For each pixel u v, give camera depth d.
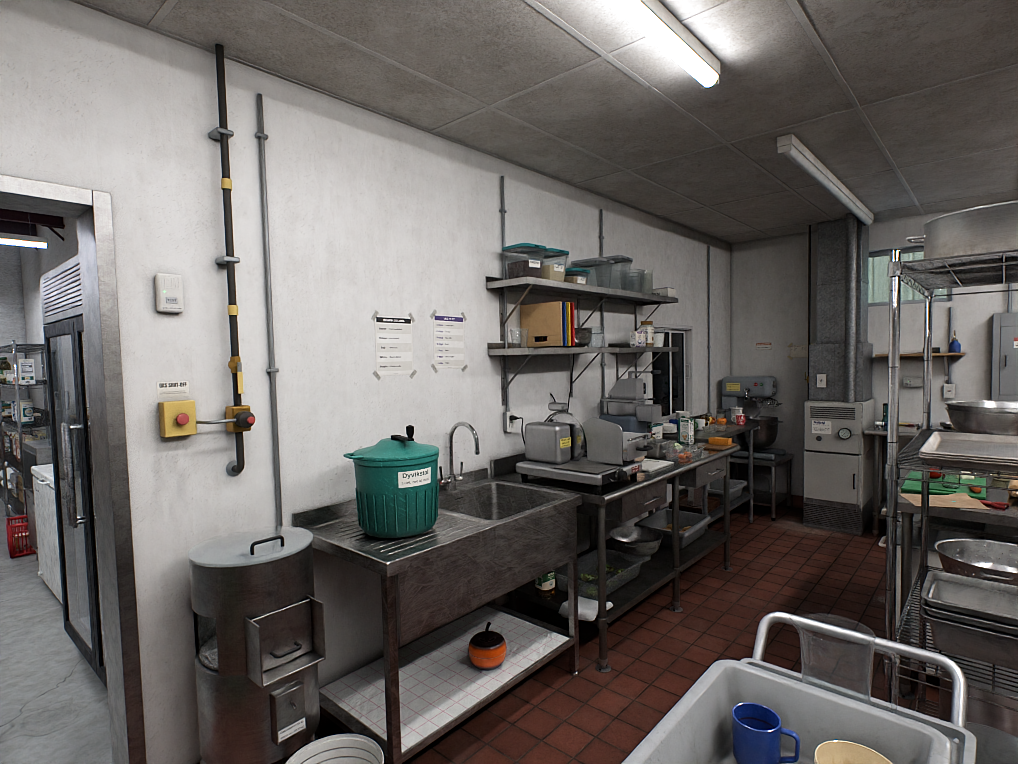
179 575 1.968
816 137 2.964
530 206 3.377
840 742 0.953
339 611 2.449
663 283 4.707
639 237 4.385
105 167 1.784
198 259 1.995
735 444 3.980
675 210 4.415
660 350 4.039
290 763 1.698
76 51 1.723
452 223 2.905
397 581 2.682
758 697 1.081
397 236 2.644
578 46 2.035
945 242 1.510
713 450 3.824
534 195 3.403
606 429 2.969
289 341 2.254
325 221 2.363
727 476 3.993
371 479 2.077
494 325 3.158
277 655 1.735
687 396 5.210
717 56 2.127
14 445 6.143
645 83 2.321
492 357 3.151
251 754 1.752
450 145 2.884
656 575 3.305
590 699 2.552
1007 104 2.614
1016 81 2.387
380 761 1.719
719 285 5.629
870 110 2.644
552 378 3.573
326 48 2.009
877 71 2.272
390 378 2.629
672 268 4.829
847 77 2.317
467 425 2.745
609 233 4.053
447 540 2.066
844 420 4.722
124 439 1.826
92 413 1.908
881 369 5.019
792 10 1.846
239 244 2.100
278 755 1.788
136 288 1.854
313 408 2.338
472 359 3.032
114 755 1.979
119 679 1.872
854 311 4.656
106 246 1.780
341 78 2.225
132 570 1.850
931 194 4.128
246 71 2.108
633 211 4.307
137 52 1.844
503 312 3.213
